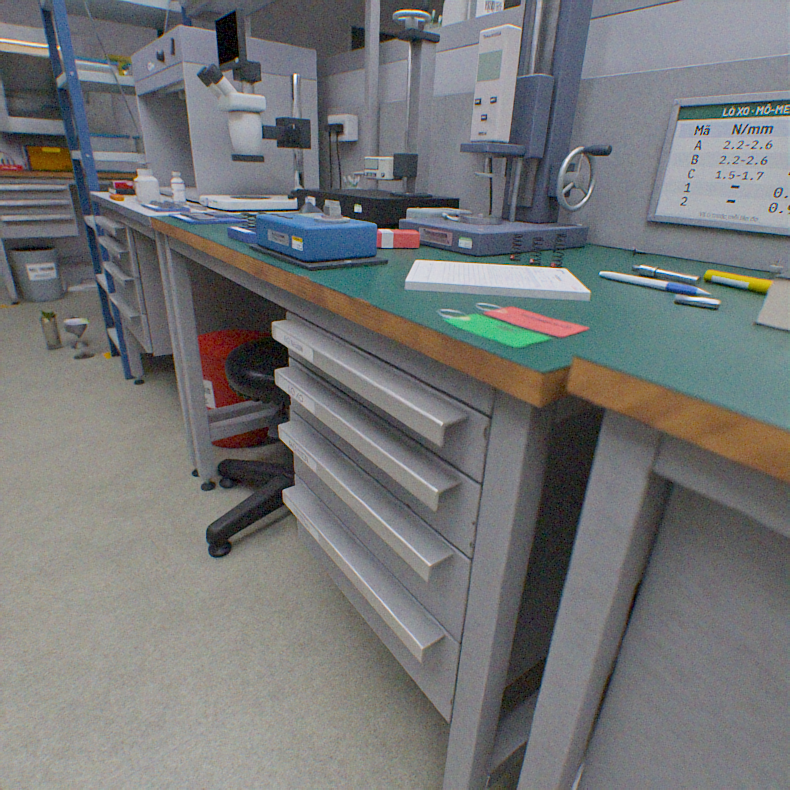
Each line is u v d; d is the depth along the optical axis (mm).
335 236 697
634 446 341
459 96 1223
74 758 830
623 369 317
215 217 1194
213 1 1699
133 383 2206
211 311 1849
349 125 1555
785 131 740
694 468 311
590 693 439
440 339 446
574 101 914
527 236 878
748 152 781
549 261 815
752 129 771
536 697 746
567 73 879
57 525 1348
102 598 1132
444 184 1328
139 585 1170
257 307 1949
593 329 467
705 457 305
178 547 1289
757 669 348
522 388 381
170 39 1424
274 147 1624
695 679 388
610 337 446
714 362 335
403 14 1028
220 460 1668
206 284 1804
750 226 796
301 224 682
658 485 356
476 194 1247
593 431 575
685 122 841
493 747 680
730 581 350
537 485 457
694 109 827
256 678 970
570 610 421
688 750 407
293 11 4148
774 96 738
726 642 362
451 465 513
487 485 468
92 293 3605
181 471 1601
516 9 1083
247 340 1693
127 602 1124
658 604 400
